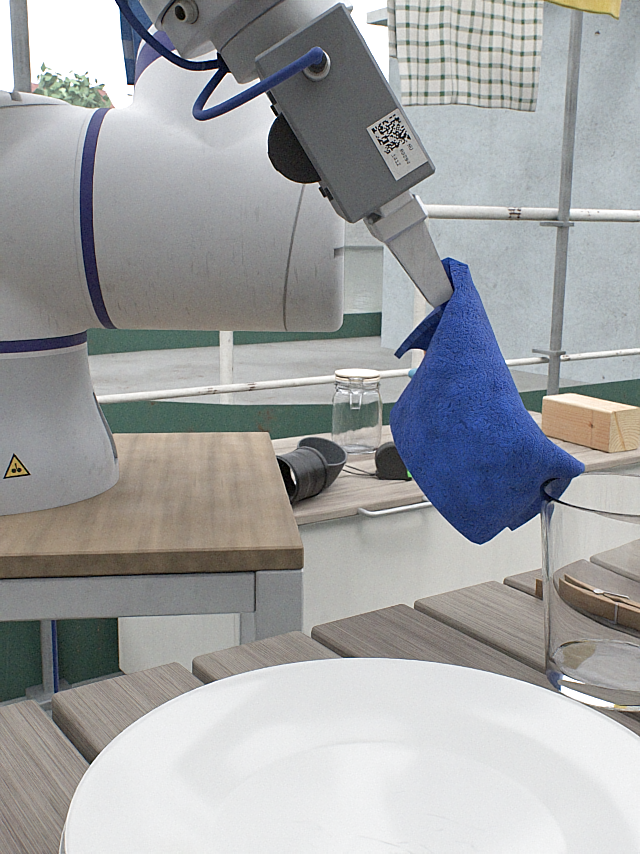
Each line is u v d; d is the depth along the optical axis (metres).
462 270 0.473
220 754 0.354
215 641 1.650
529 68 2.291
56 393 0.716
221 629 1.627
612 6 2.096
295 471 1.592
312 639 0.499
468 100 2.216
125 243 0.659
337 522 1.651
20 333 0.690
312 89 0.403
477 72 2.217
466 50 2.189
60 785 0.367
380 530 1.707
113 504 0.715
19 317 0.687
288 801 0.335
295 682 0.397
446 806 0.334
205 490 0.756
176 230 0.655
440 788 0.344
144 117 0.681
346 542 1.669
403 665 0.410
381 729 0.379
